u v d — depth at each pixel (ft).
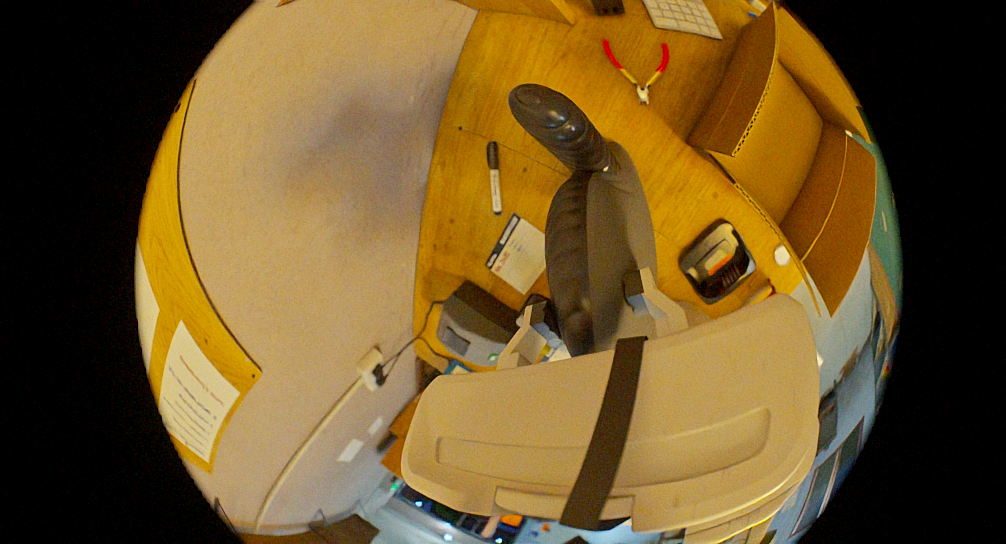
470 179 1.561
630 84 0.893
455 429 0.361
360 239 1.421
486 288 2.047
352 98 0.760
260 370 0.837
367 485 4.807
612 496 0.179
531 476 0.250
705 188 1.009
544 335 0.491
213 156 0.214
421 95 1.133
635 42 0.732
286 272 0.930
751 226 0.960
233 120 0.229
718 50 0.516
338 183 1.016
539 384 0.335
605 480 0.169
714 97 0.683
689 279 1.220
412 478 0.292
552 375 0.333
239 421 0.580
